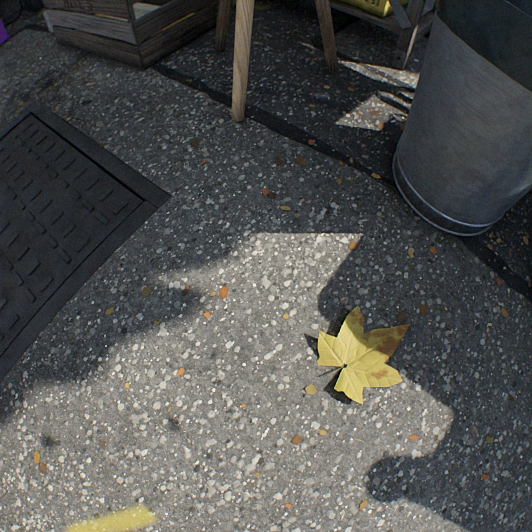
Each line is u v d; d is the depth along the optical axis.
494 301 0.555
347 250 0.599
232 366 0.518
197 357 0.523
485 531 0.375
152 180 0.665
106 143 0.714
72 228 0.623
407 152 0.582
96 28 0.772
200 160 0.685
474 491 0.412
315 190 0.652
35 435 0.457
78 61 0.885
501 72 0.306
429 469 0.438
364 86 0.797
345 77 0.811
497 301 0.554
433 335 0.532
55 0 0.748
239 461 0.456
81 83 0.827
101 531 0.395
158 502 0.424
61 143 0.728
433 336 0.532
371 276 0.578
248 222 0.623
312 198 0.644
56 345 0.525
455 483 0.423
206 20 0.877
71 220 0.634
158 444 0.465
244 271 0.583
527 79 0.281
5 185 0.677
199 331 0.541
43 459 0.440
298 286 0.572
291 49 0.867
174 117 0.742
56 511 0.402
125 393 0.497
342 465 0.451
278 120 0.732
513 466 0.422
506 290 0.563
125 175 0.673
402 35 0.751
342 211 0.633
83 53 0.906
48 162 0.704
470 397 0.484
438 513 0.403
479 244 0.604
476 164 0.443
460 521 0.391
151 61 0.827
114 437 0.466
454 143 0.449
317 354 0.525
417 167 0.561
